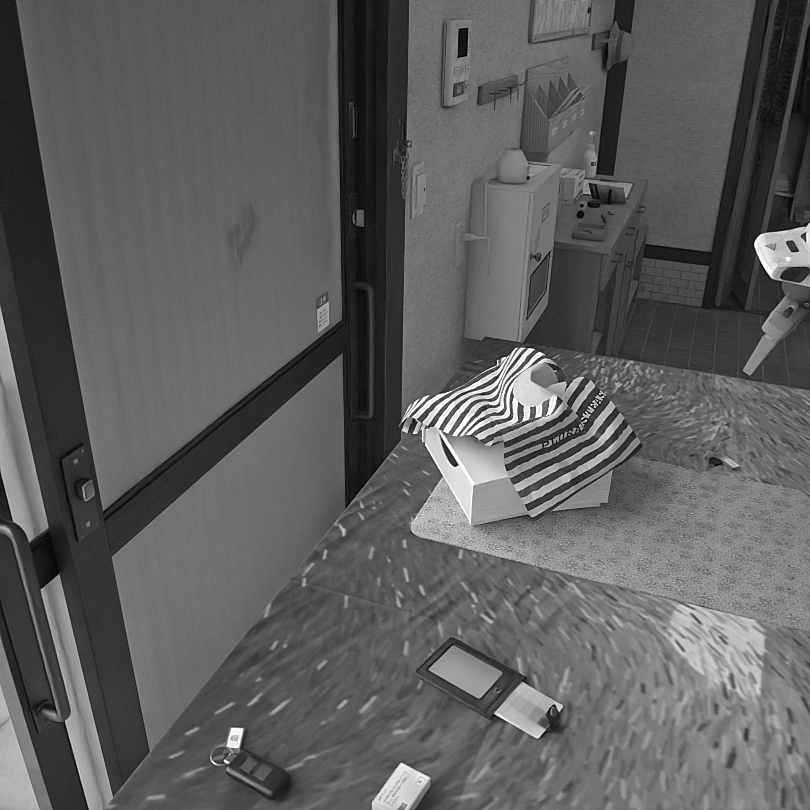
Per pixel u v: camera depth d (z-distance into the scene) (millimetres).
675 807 804
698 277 4590
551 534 1212
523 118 2664
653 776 837
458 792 818
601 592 1100
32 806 1740
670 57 4169
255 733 879
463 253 2270
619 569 1140
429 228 1973
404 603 1074
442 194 2021
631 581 1117
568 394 1263
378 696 930
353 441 1832
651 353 4042
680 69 4176
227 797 807
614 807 804
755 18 3942
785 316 967
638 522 1243
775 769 845
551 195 2451
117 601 1099
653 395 1643
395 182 1670
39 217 848
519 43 2467
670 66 4187
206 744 864
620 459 1231
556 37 2881
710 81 4148
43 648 969
